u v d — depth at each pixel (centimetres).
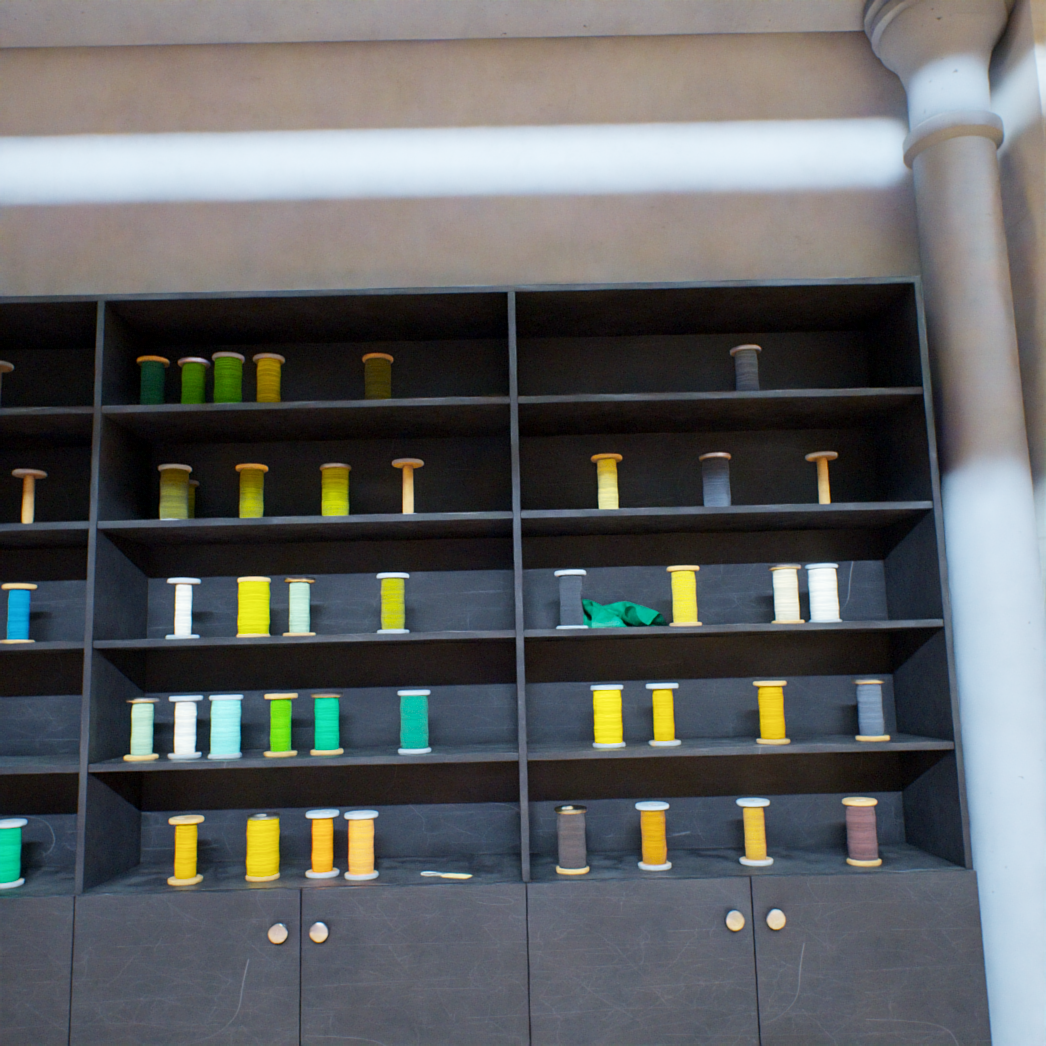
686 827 260.7
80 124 290.1
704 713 265.1
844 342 280.6
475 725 264.3
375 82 292.6
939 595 236.4
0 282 282.8
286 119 290.7
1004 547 240.3
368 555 270.9
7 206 286.2
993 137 258.3
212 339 274.5
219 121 290.5
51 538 251.1
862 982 220.2
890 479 265.0
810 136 290.9
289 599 269.0
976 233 252.3
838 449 276.0
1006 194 271.2
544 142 290.1
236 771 262.2
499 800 261.5
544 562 270.9
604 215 286.9
